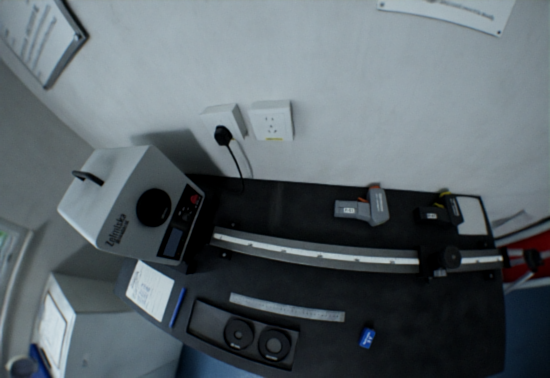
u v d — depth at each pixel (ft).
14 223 1.033
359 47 0.628
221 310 1.229
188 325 1.191
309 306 1.175
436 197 1.390
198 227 1.562
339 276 1.258
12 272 0.867
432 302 0.920
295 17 0.582
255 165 1.754
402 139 1.019
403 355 0.768
